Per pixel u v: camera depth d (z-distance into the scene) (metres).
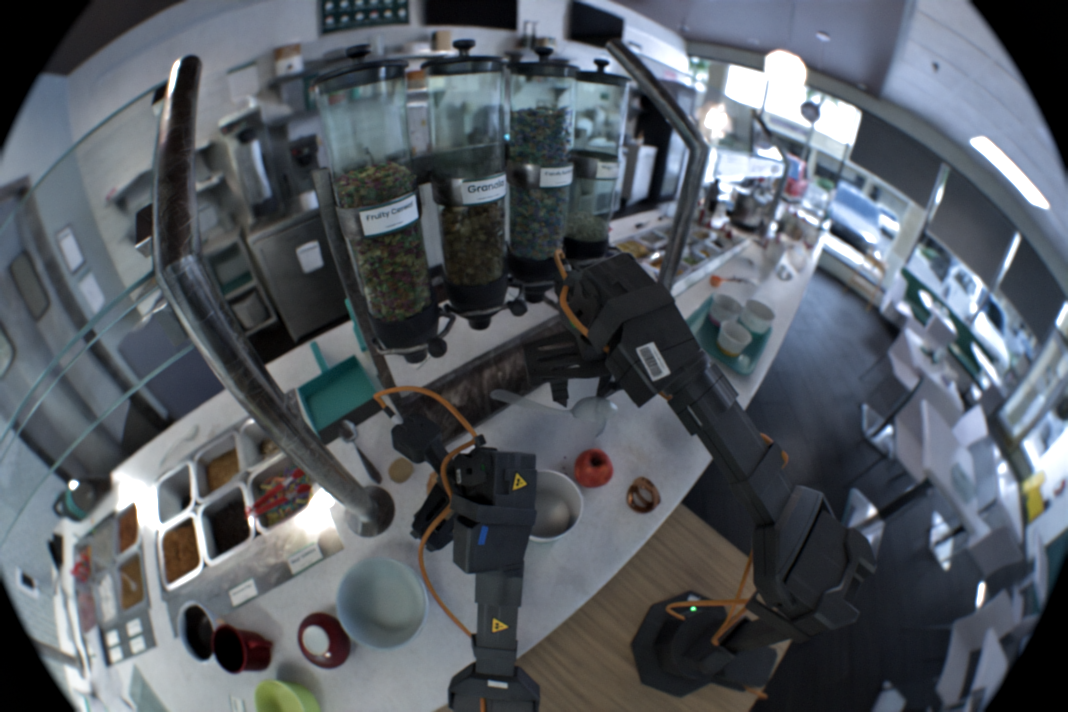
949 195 1.289
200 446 0.541
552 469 0.593
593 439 0.640
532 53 2.152
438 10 1.543
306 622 0.321
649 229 1.414
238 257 1.847
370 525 0.489
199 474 0.502
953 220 1.383
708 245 1.357
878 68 0.912
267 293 2.095
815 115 1.670
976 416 0.748
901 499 0.860
